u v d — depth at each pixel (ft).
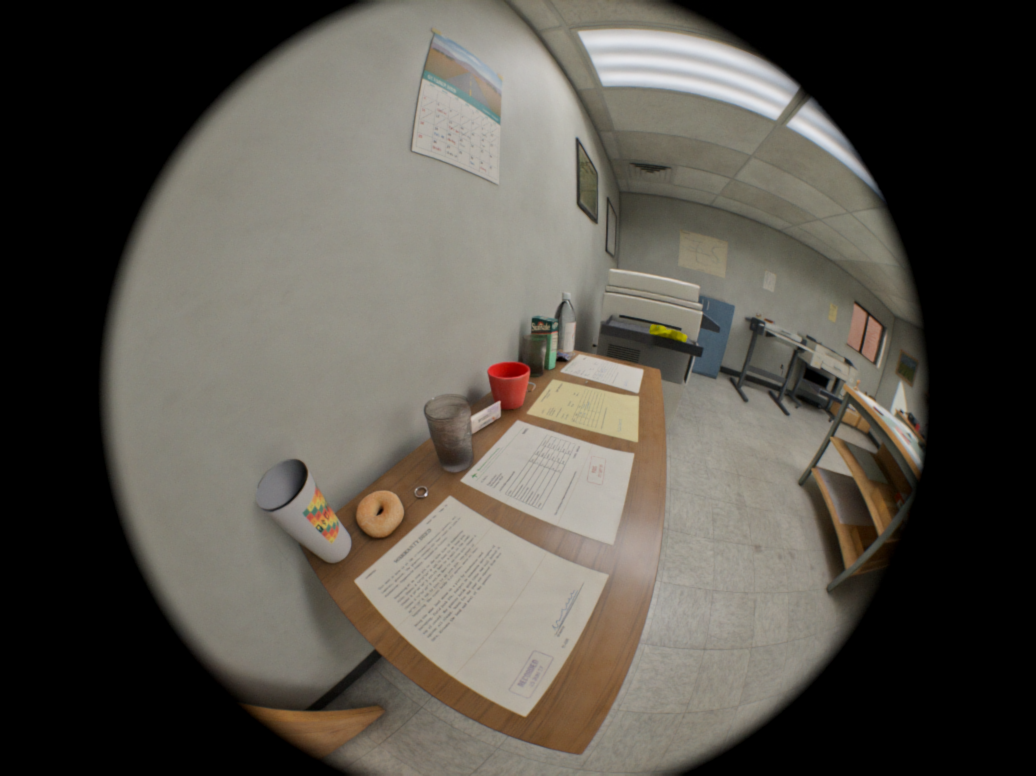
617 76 1.355
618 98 2.051
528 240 2.335
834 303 3.473
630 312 3.984
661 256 8.628
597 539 0.972
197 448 0.330
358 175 0.697
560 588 0.768
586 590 0.745
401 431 1.498
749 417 5.673
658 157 4.121
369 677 1.002
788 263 4.829
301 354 0.802
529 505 1.176
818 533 1.433
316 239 0.686
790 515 2.265
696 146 2.725
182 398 0.263
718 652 0.935
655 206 7.603
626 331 3.111
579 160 2.937
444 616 0.642
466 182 1.325
